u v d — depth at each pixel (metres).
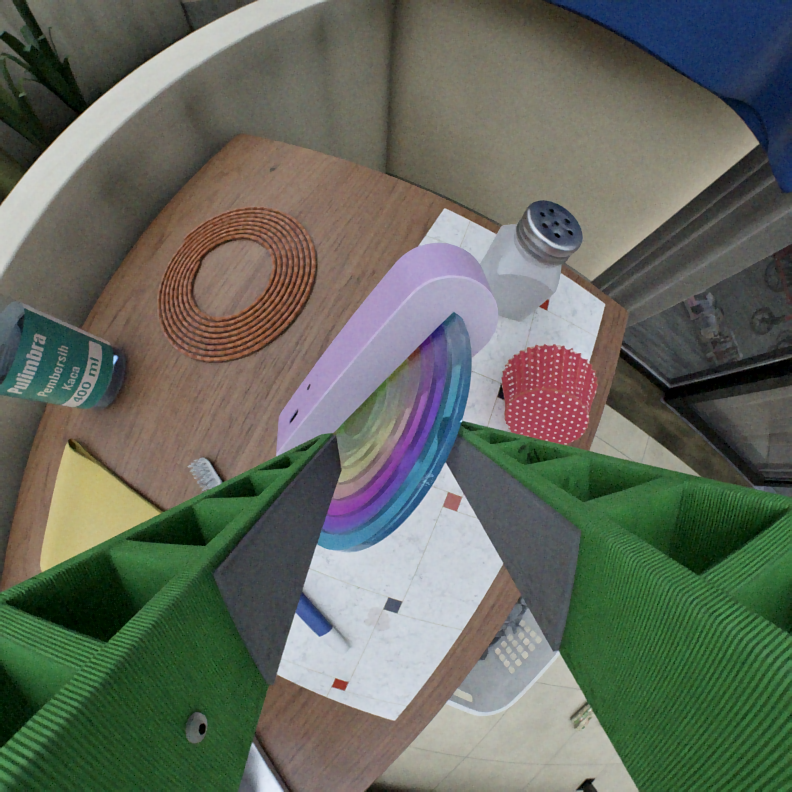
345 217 0.247
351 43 0.296
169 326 0.218
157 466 0.203
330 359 0.113
